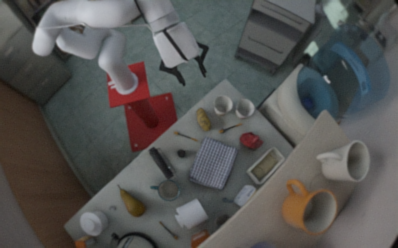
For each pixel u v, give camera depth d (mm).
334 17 2281
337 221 351
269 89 1918
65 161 1568
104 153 1729
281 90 820
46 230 721
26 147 1075
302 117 774
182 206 741
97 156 1720
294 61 1646
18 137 1037
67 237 837
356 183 382
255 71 1964
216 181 765
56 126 1777
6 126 944
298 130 809
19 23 942
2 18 767
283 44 1476
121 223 769
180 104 1858
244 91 1905
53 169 1268
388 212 214
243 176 835
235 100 919
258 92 1906
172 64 556
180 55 538
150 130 1780
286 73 1972
